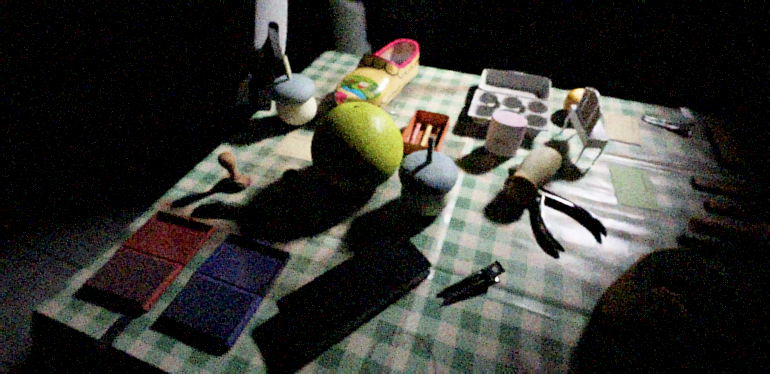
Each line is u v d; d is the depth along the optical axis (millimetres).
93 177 1611
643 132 684
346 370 377
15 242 1351
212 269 463
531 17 3055
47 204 1493
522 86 794
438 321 416
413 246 460
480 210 540
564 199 541
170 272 449
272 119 712
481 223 522
